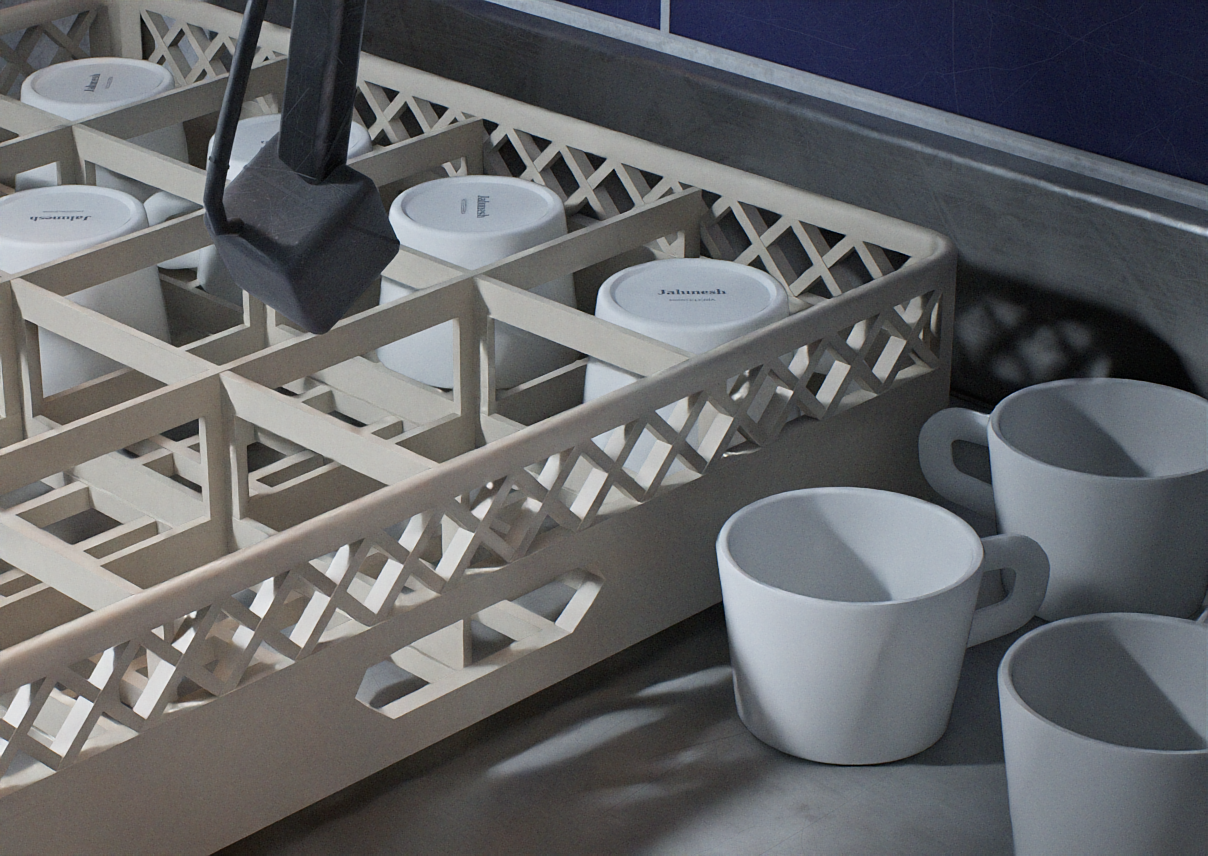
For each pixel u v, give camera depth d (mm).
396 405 1179
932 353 1103
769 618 957
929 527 999
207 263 1295
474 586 975
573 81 1340
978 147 1190
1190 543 1026
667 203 1180
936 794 956
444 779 977
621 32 1351
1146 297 1134
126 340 1091
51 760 879
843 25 1249
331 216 533
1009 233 1176
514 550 984
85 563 929
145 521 1109
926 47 1219
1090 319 1157
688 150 1298
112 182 1350
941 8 1207
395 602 964
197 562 1073
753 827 943
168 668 901
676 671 1032
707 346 1090
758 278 1130
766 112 1256
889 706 960
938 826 939
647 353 1062
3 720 862
